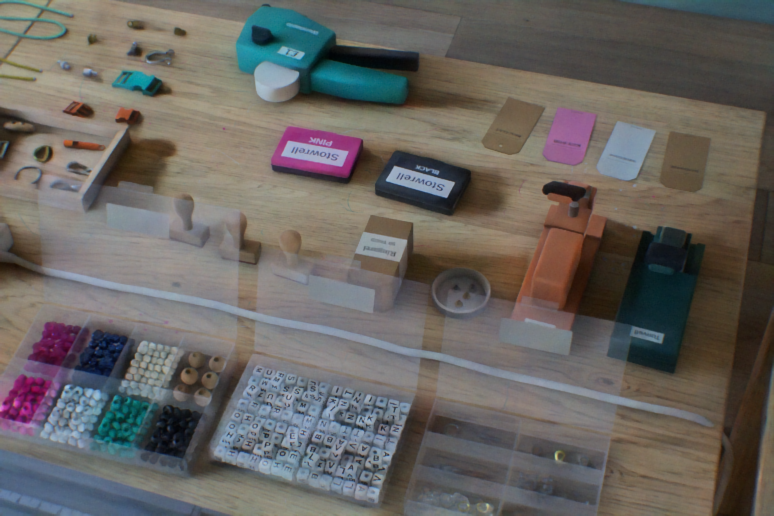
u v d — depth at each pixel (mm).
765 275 2203
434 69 1452
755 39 2658
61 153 1364
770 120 2481
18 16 1546
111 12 1546
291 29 1444
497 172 1330
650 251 1089
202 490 1072
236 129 1390
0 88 1451
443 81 1436
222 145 1373
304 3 2795
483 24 2722
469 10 2758
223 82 1447
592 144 1356
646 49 2646
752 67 2595
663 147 1349
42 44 1506
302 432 1095
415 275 1233
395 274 1187
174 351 1159
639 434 1098
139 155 1365
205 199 1315
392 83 1383
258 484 1074
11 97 1440
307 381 1134
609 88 1419
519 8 2758
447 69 1451
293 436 1081
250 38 1434
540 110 1395
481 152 1352
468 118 1391
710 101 2526
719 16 2717
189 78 1454
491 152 1352
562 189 1072
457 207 1296
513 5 2766
